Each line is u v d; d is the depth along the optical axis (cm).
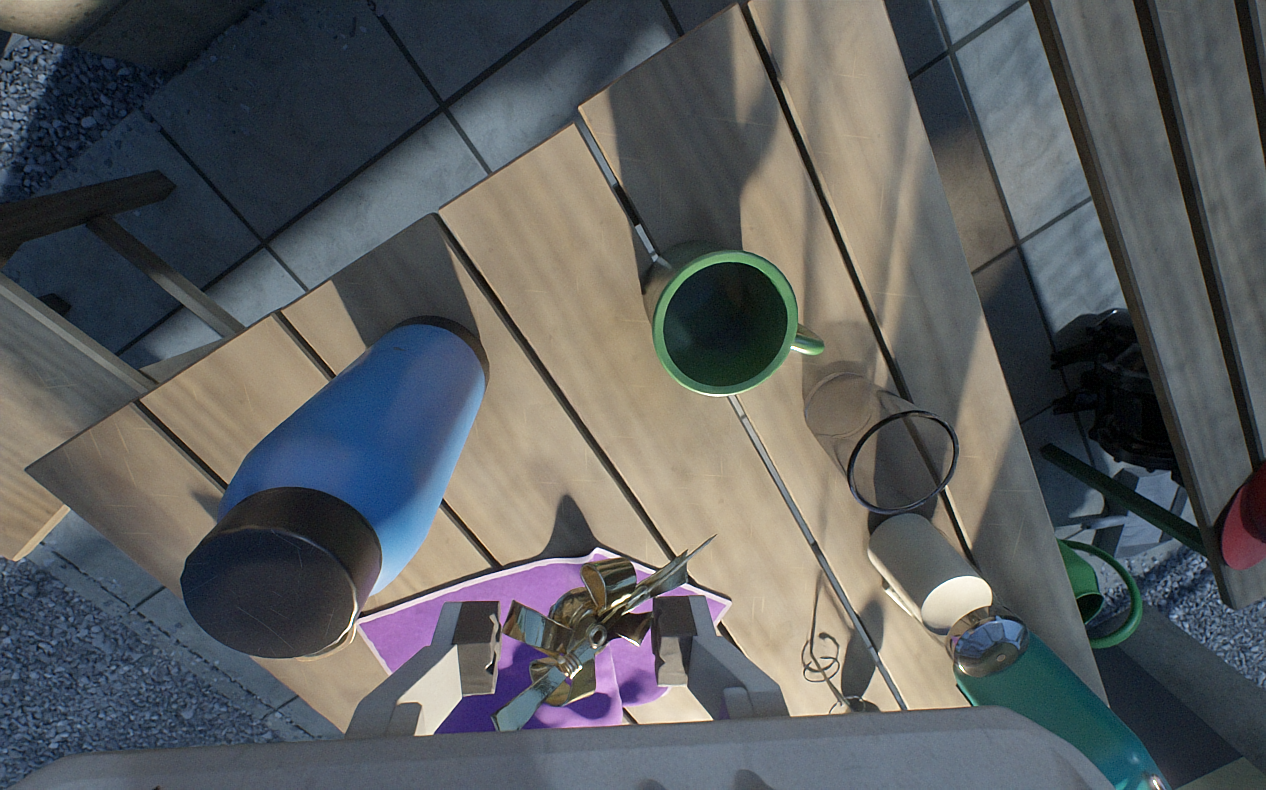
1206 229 75.8
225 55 92.9
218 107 95.4
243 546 17.8
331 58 94.6
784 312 32.7
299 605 18.8
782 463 47.1
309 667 49.5
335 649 45.4
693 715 56.7
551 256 38.8
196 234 102.1
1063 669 48.9
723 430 45.2
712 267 39.6
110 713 138.9
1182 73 67.7
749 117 37.0
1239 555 95.5
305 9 91.8
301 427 22.1
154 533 43.3
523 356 41.2
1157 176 72.1
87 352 65.3
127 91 93.9
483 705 53.2
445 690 14.0
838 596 53.1
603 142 36.7
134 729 142.7
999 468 49.6
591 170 37.1
